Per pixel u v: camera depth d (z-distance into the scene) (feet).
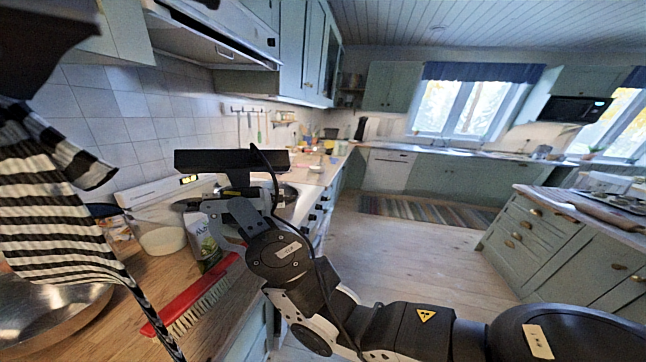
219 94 3.493
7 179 0.399
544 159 8.688
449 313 0.639
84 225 0.463
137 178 2.519
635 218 3.560
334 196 7.194
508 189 9.038
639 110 8.553
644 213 3.774
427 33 7.361
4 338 1.091
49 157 0.390
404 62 8.263
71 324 1.017
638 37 6.571
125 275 0.551
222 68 3.077
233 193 0.797
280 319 2.825
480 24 6.424
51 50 0.274
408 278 5.048
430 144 10.262
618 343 0.410
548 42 7.425
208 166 0.765
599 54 7.701
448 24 6.569
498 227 5.492
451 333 0.591
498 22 6.221
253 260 0.718
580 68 7.255
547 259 3.994
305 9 3.414
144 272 1.610
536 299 4.021
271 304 2.439
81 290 1.361
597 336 0.430
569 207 3.857
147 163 2.594
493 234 5.654
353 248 6.040
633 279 2.702
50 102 1.707
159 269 1.649
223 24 1.823
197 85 3.034
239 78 3.189
